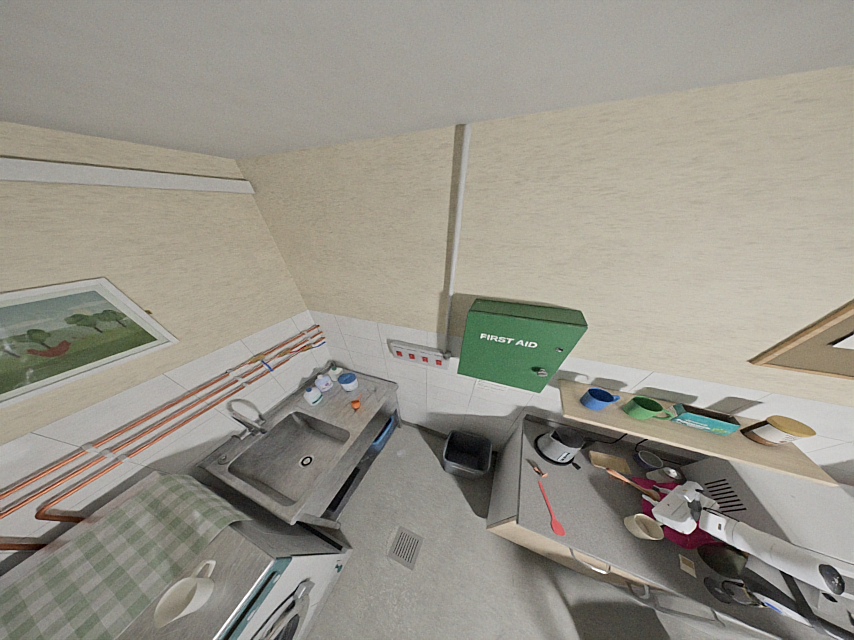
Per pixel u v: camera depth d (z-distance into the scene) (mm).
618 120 455
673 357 743
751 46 296
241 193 891
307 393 1356
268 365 1148
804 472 625
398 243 833
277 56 297
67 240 586
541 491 962
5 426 585
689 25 259
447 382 1356
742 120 404
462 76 350
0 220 505
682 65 333
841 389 629
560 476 1014
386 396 1473
